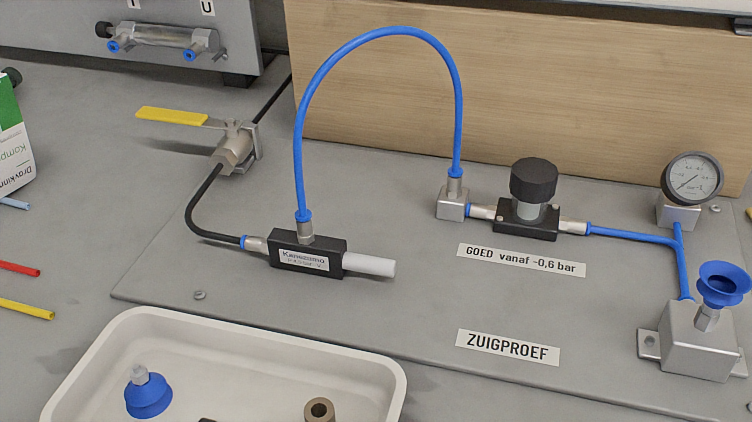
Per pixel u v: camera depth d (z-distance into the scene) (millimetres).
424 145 629
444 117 603
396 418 376
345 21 569
